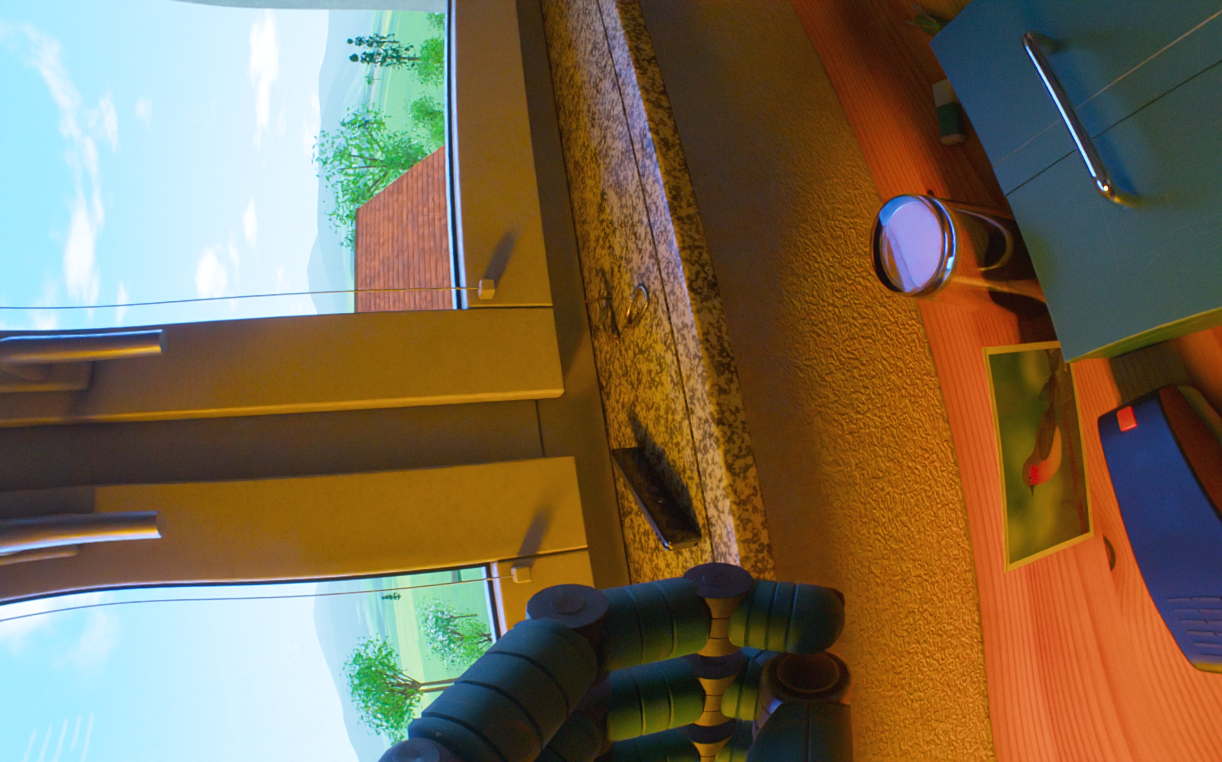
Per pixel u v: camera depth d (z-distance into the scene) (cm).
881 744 35.6
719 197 44.1
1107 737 31.5
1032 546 31.7
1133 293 23.9
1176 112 21.9
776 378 40.9
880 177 51.5
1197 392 26.7
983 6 29.6
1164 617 22.8
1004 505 31.7
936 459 45.0
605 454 49.4
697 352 35.9
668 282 38.7
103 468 34.2
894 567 40.3
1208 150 21.1
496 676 15.0
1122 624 30.7
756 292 42.6
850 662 36.6
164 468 36.1
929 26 40.2
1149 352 29.2
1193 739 28.1
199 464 37.4
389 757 11.7
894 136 48.9
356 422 42.9
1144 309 23.5
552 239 53.6
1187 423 25.0
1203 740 27.8
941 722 38.1
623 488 47.6
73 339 29.4
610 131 46.0
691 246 37.5
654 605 18.9
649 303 41.5
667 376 39.6
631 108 42.0
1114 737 31.2
